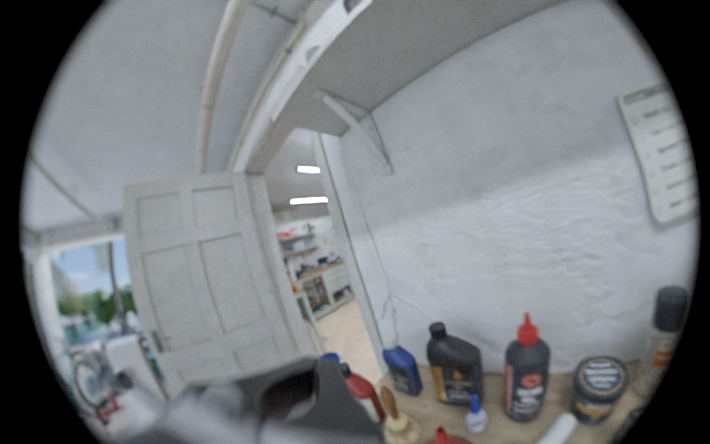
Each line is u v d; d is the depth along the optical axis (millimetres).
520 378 168
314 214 4370
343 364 329
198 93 767
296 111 357
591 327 166
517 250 273
